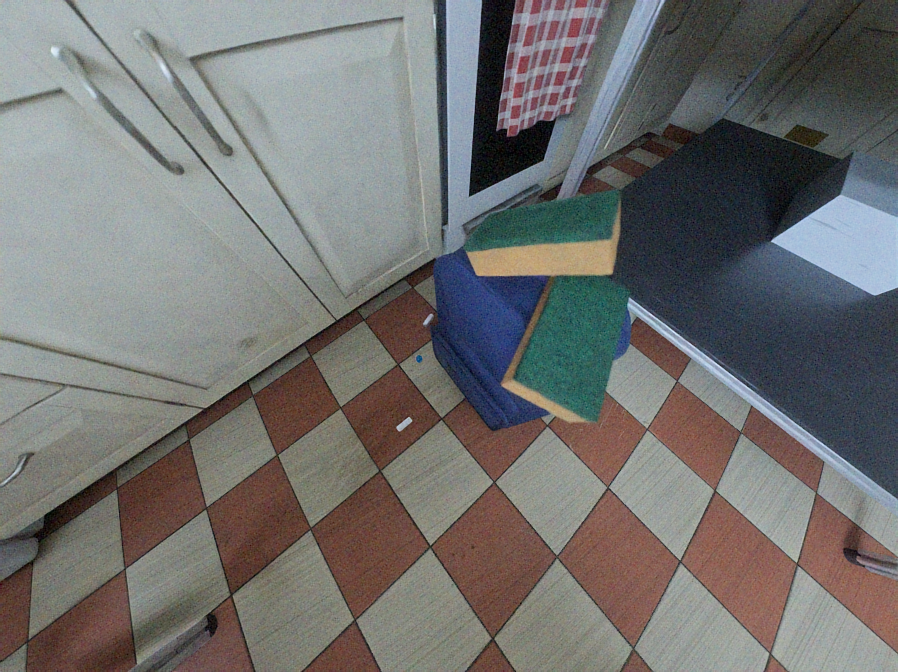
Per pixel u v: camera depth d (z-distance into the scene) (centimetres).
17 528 39.9
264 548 47.7
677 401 62.3
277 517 50.7
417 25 31.3
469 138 49.1
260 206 34.8
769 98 103.1
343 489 53.8
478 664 38.8
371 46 30.1
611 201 19.6
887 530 45.4
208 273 36.0
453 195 58.6
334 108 32.5
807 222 55.6
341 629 41.4
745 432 57.4
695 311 51.1
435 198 58.7
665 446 56.9
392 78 34.4
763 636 38.7
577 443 57.9
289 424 61.3
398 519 50.8
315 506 52.0
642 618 41.1
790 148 95.4
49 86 17.2
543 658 39.0
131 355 35.6
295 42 25.5
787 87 96.6
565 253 20.6
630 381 65.6
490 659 39.1
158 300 33.4
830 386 41.5
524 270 24.9
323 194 40.3
